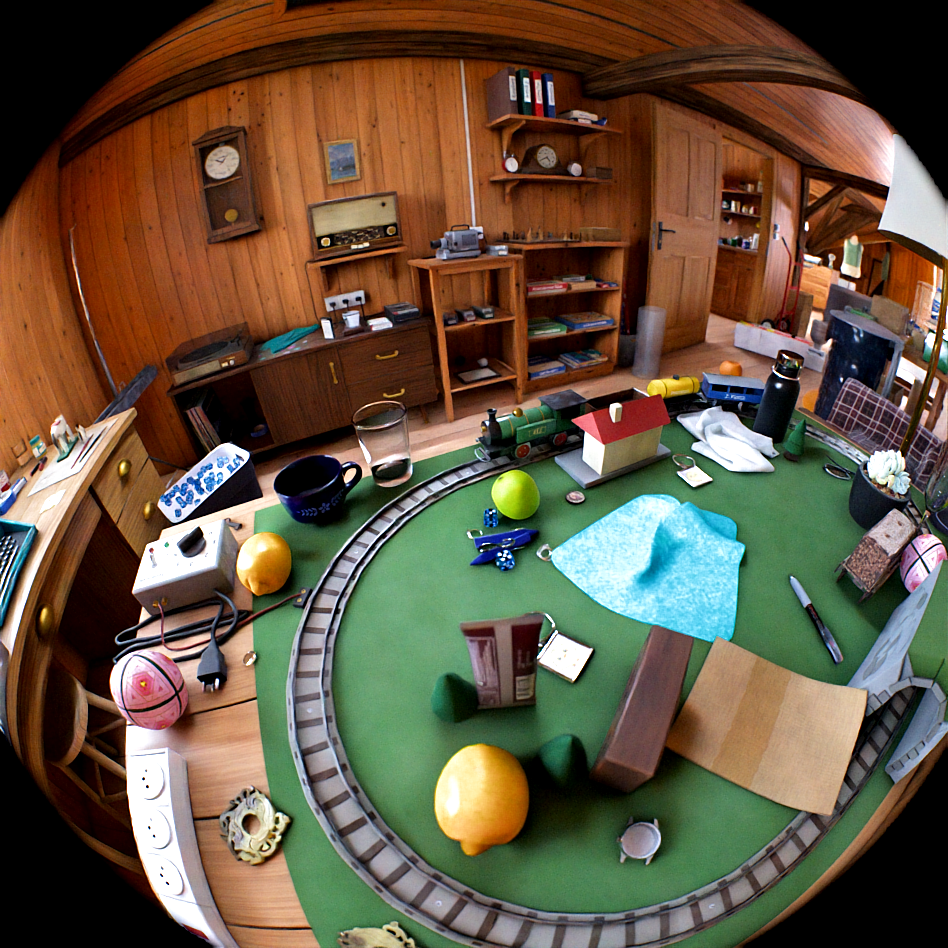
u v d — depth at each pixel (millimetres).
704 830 226
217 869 196
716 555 478
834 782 205
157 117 1036
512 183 1975
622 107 1954
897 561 366
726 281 3954
